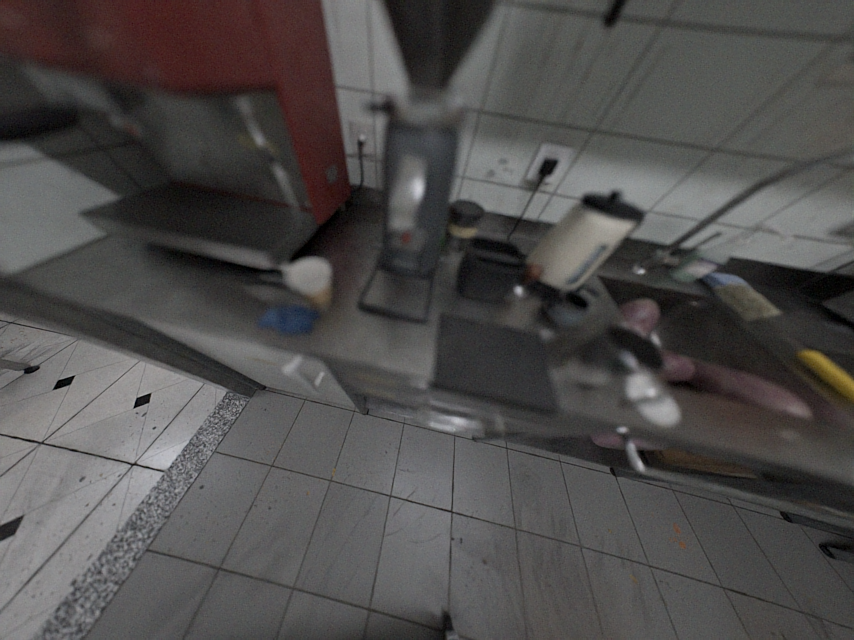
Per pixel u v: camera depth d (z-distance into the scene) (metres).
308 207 0.507
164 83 0.219
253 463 0.910
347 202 0.738
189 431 0.959
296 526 0.805
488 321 0.449
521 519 0.885
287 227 0.458
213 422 0.989
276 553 0.758
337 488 0.886
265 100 0.356
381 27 0.429
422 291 0.452
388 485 0.909
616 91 0.435
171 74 0.216
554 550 0.838
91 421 0.949
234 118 0.387
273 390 1.108
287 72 0.348
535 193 0.612
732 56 0.382
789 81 0.393
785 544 0.939
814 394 0.427
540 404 0.338
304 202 0.497
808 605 0.834
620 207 0.381
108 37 0.200
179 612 0.668
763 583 0.853
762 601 0.823
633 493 0.988
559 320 0.449
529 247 0.675
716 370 0.516
